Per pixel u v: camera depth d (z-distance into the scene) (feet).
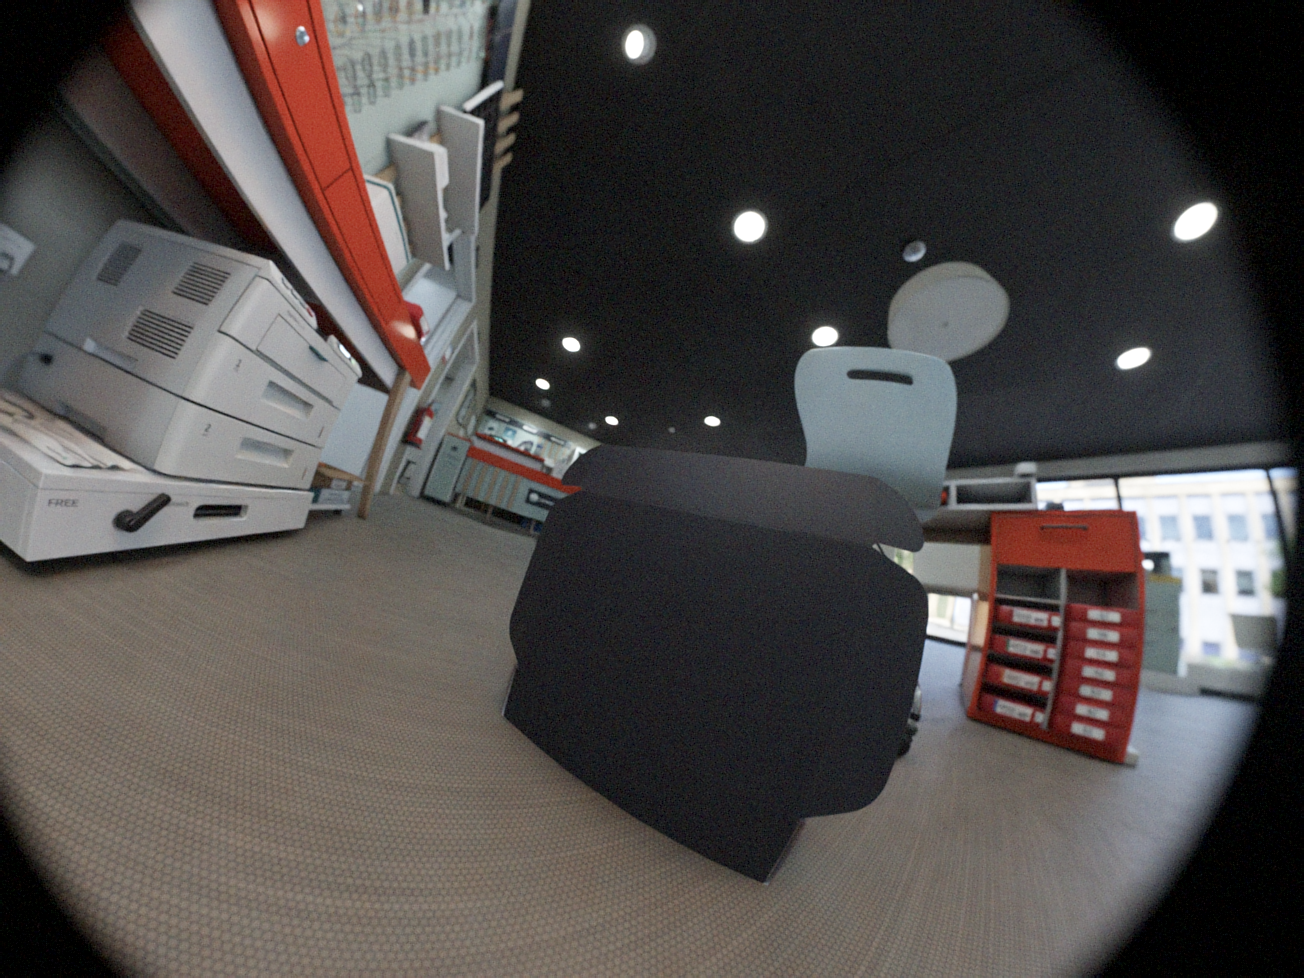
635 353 9.888
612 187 4.225
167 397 0.470
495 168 3.594
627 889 0.329
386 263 1.553
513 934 0.196
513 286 7.831
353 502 3.720
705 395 11.080
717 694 0.612
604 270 6.556
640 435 17.524
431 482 10.002
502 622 1.815
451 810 0.425
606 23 1.406
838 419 1.705
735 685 0.601
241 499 0.926
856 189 2.635
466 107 1.725
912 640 0.461
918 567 3.641
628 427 16.879
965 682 1.626
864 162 2.183
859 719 0.436
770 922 0.231
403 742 0.565
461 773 0.550
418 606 1.513
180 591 0.454
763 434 12.371
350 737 0.483
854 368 1.637
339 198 0.837
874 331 5.102
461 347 12.414
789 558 0.662
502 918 0.220
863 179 2.431
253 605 0.686
